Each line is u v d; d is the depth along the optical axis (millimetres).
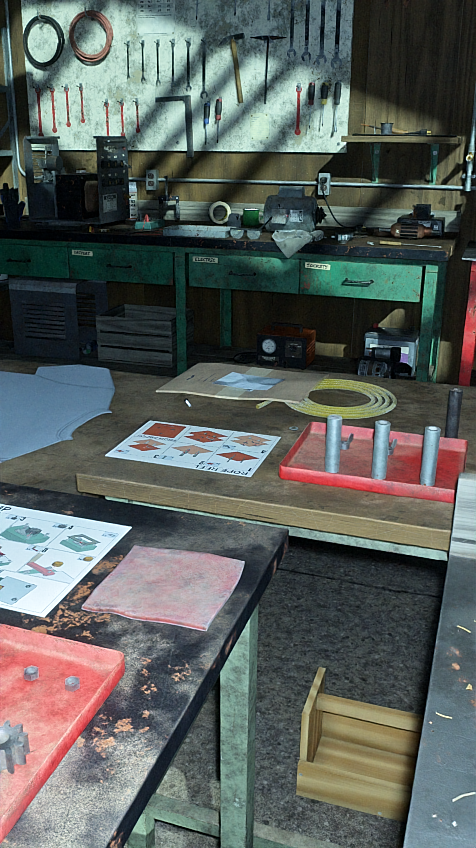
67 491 1195
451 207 3717
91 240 3581
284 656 2080
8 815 538
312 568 2509
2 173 4435
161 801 1395
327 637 2160
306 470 1102
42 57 4096
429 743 617
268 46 3699
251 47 3739
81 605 817
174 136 4014
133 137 4087
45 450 1351
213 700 1914
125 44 3931
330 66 3653
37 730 639
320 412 1374
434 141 3366
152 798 1401
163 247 3537
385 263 3239
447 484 1105
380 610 2286
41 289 3954
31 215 3889
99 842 538
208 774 1687
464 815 550
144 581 854
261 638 2155
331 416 1118
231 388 1514
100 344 3992
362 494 1077
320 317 4117
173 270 3570
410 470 1151
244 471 1147
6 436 1401
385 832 1543
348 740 1759
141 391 1668
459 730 631
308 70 3691
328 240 3369
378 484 1074
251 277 3453
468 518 876
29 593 836
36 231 3658
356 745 1751
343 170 3821
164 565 885
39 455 1330
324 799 1614
